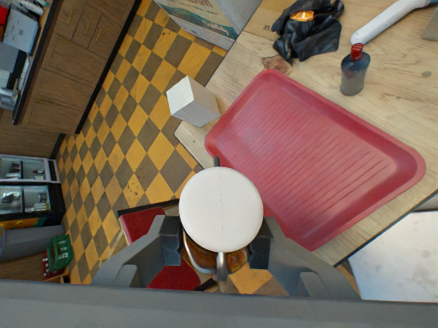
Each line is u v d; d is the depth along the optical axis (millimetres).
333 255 378
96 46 2603
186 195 52
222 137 583
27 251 2834
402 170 329
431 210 348
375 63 379
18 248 2684
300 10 419
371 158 361
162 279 616
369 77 382
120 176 2289
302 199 424
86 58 2635
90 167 2861
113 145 2511
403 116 343
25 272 2789
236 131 556
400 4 345
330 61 430
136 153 2147
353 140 382
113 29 2586
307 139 435
